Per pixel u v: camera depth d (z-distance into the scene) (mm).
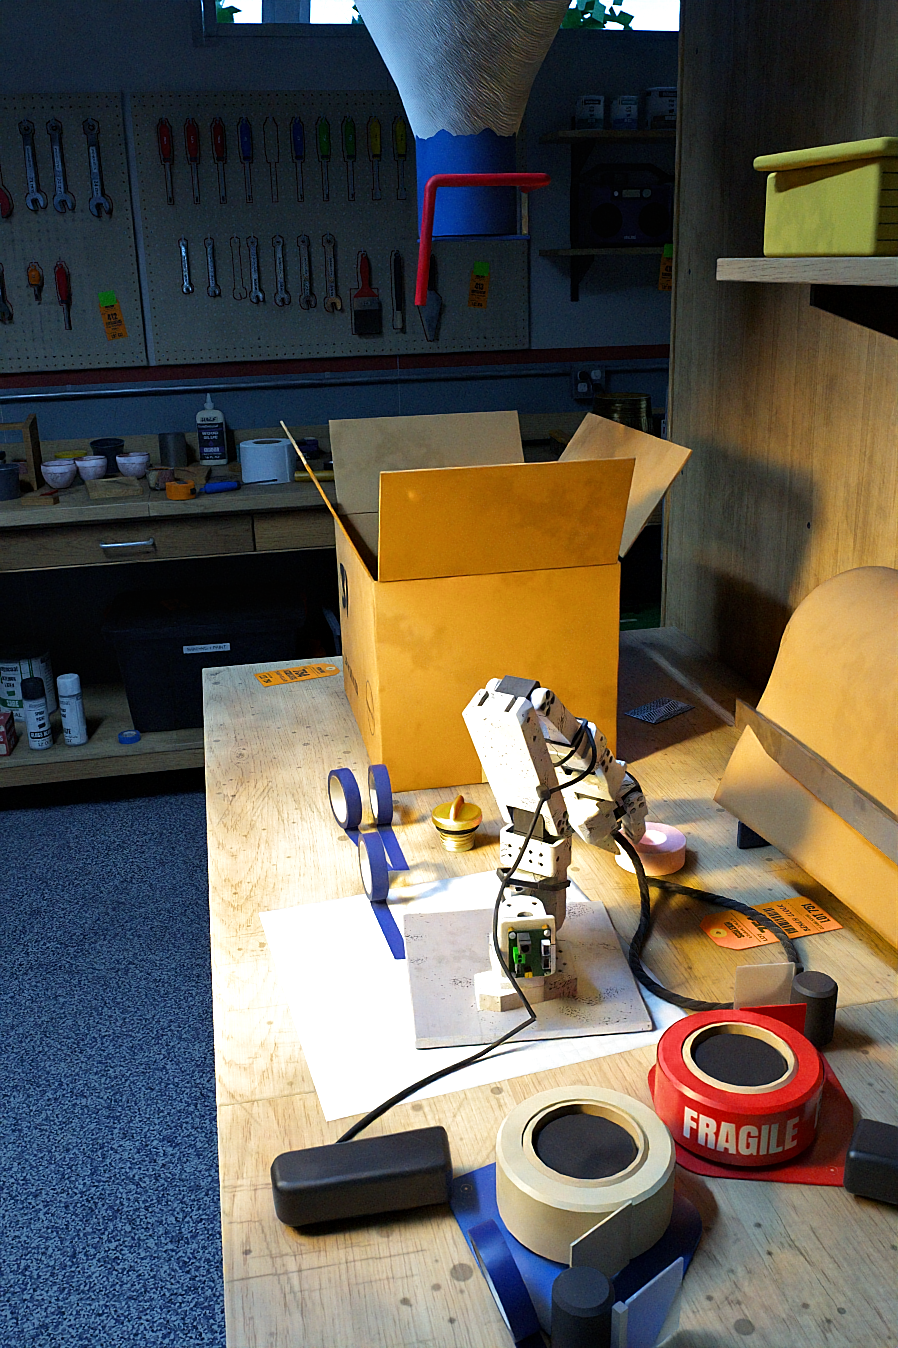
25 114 3233
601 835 1074
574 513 1238
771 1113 747
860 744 950
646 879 1094
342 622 1599
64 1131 2104
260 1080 867
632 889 1117
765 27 1431
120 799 3433
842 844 971
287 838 1235
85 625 3761
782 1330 649
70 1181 1986
